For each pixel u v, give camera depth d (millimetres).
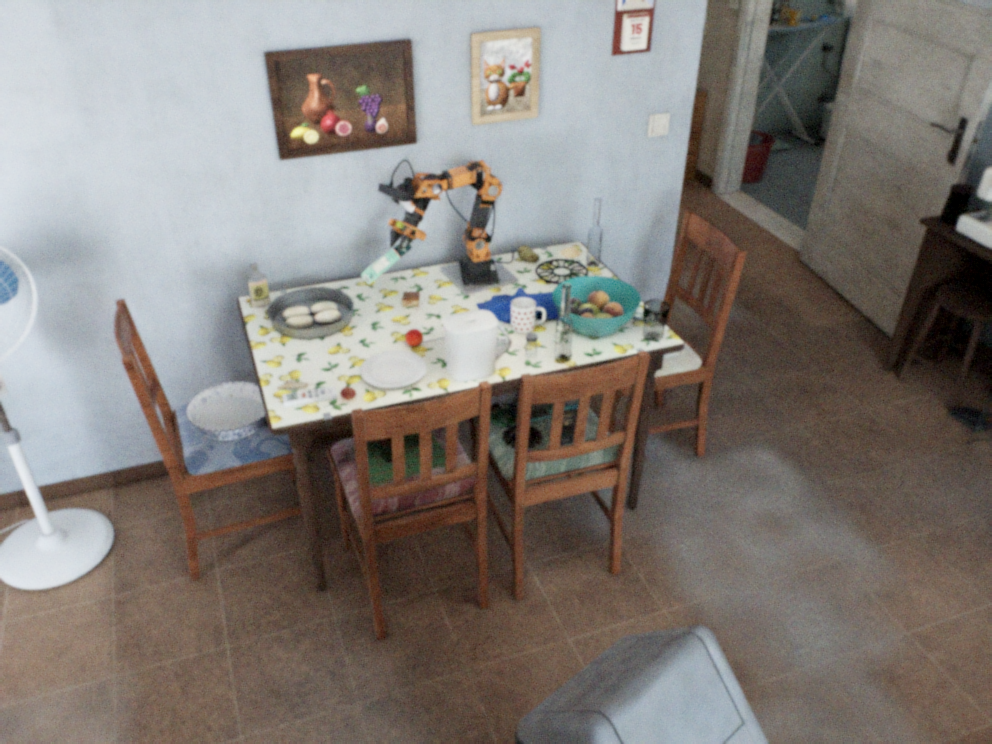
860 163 4185
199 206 2827
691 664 1637
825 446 3465
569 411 2654
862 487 3264
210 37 2564
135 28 2485
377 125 2868
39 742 2418
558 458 2537
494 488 3270
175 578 2916
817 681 2565
